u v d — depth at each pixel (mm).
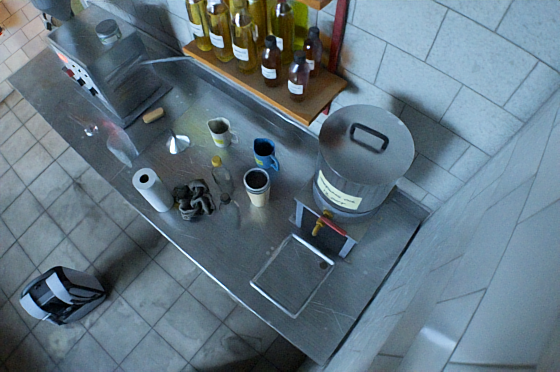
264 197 1154
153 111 1391
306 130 1272
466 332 333
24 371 1714
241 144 1353
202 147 1349
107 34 1102
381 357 559
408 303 648
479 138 766
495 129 714
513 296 288
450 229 729
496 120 694
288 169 1302
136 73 1305
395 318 662
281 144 1351
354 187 736
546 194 352
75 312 1784
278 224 1206
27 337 1806
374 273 1127
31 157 2373
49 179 2287
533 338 216
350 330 1087
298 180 1281
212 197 1254
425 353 396
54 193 2237
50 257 2034
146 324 1867
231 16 903
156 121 1409
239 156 1329
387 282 1069
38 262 2018
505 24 525
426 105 807
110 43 1140
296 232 1193
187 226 1205
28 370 1719
